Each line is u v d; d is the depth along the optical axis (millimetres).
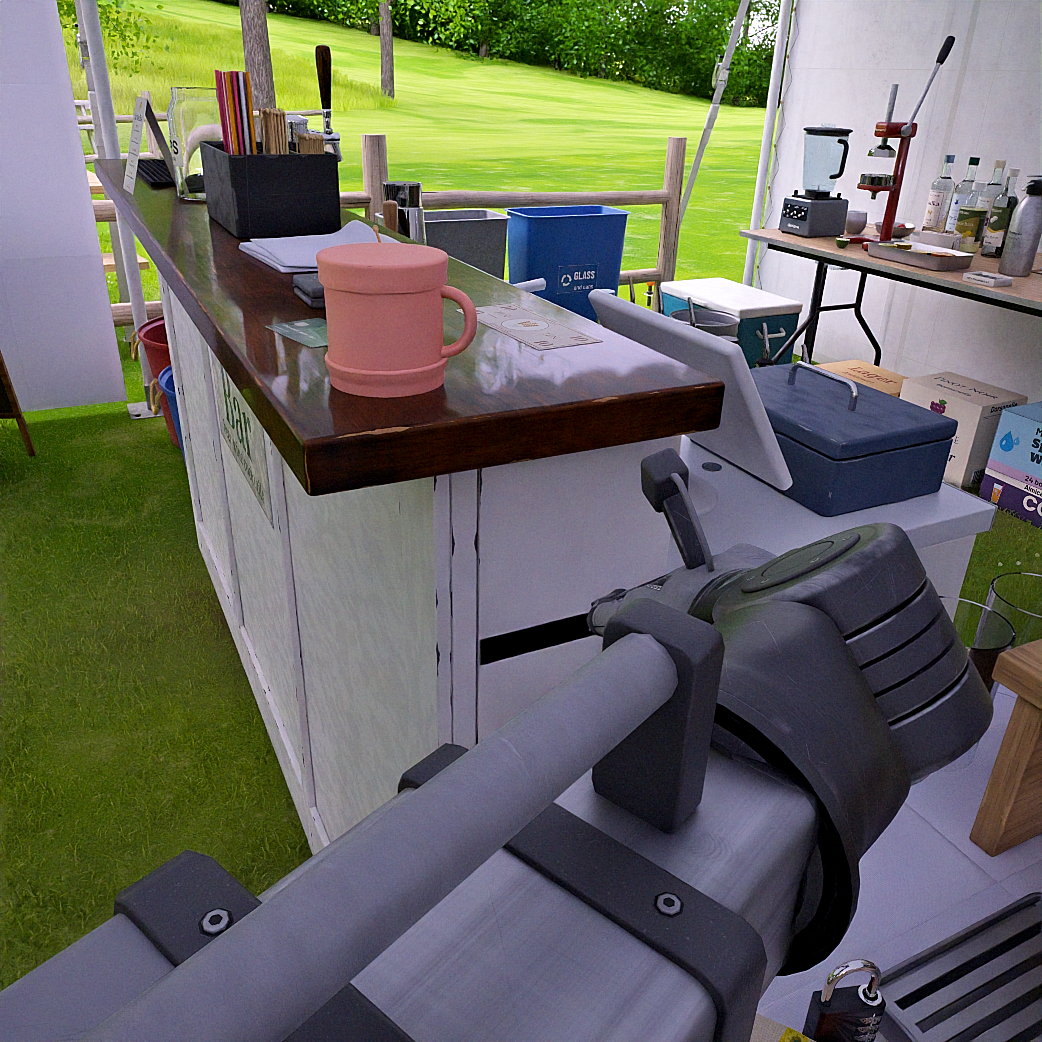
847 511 967
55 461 3174
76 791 1730
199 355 1770
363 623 987
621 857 168
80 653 2147
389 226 1603
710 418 695
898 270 2882
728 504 984
